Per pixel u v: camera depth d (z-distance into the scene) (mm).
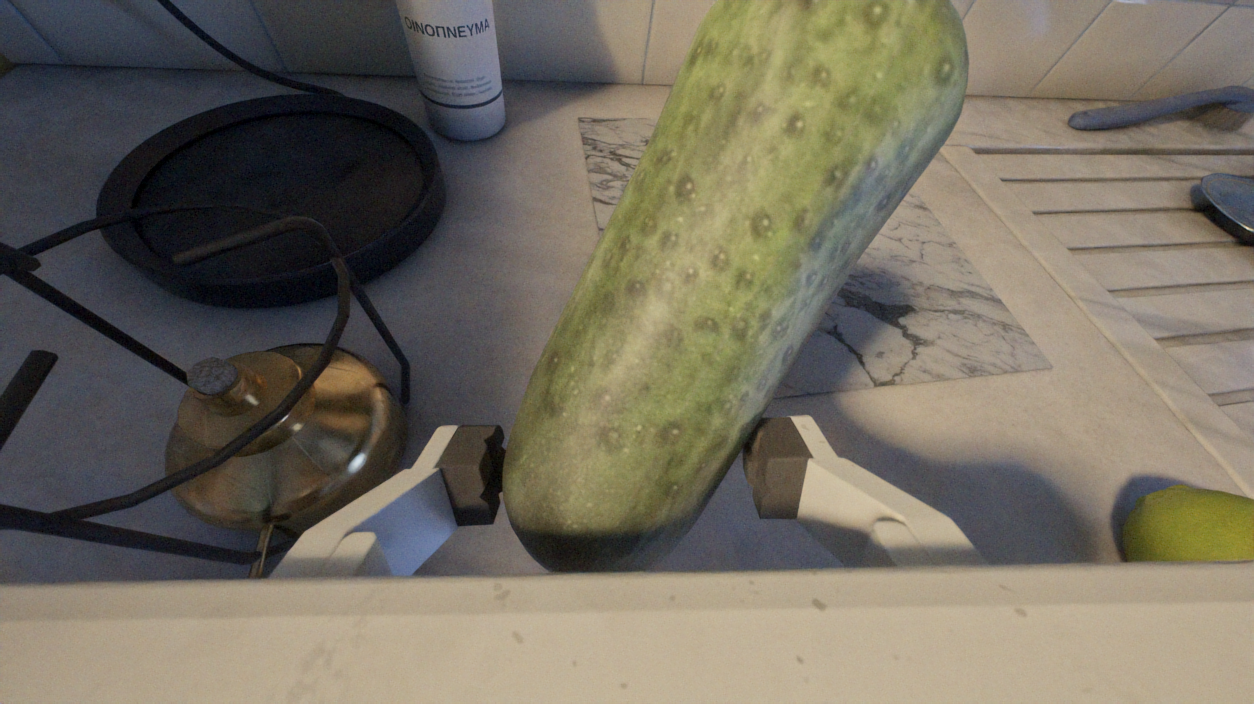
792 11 67
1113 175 434
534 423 88
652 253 77
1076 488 232
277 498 153
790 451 90
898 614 51
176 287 222
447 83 296
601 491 81
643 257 78
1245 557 168
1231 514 177
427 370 227
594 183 323
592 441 81
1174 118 510
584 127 361
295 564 69
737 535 200
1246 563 56
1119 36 449
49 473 182
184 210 140
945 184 378
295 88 339
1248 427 277
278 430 149
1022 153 443
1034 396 263
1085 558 212
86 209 259
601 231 296
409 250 263
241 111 295
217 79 343
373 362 226
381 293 250
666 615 52
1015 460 237
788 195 70
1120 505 230
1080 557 212
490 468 98
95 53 327
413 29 272
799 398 243
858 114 67
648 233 78
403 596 56
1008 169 418
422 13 262
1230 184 418
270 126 295
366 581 59
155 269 215
